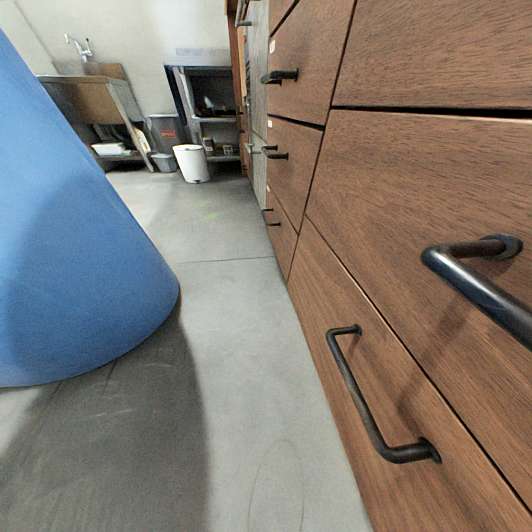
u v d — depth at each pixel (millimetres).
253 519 281
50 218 229
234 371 436
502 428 88
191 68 1117
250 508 288
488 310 56
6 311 223
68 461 326
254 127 708
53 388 410
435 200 103
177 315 551
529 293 73
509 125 72
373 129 139
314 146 238
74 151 274
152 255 456
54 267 246
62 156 245
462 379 102
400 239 129
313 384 416
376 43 126
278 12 296
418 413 135
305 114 251
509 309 53
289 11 264
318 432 355
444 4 87
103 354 396
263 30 397
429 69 97
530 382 77
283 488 303
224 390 407
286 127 337
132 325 411
